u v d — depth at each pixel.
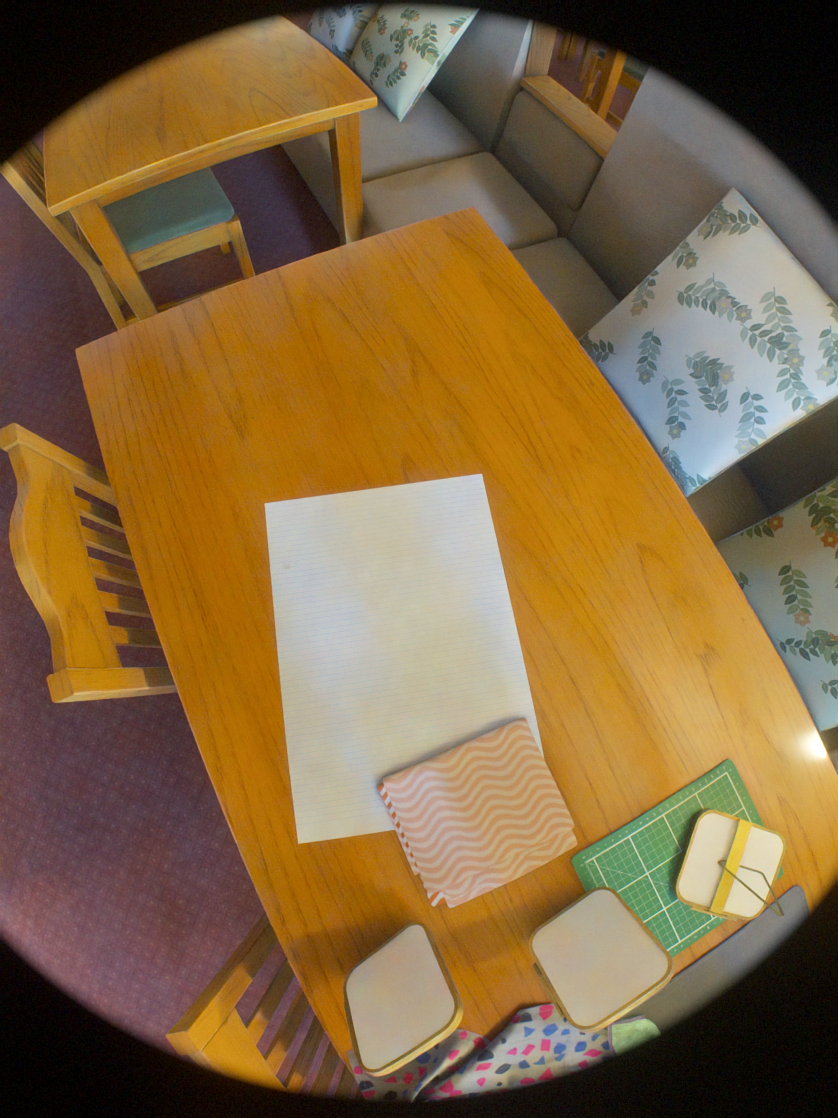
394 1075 0.445
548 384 0.691
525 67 1.069
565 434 0.669
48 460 0.597
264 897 0.504
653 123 0.841
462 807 0.527
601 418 0.677
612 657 0.584
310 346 0.704
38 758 1.210
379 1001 0.424
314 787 0.539
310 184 1.660
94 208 0.879
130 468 0.646
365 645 0.584
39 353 1.577
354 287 0.737
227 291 0.734
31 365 1.563
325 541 0.620
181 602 0.596
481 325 0.719
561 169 1.112
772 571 0.830
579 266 1.143
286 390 0.683
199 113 0.881
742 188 0.755
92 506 0.669
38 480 0.560
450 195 1.193
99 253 0.976
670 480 0.652
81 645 0.514
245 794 0.536
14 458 0.550
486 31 1.059
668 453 0.946
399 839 0.523
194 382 0.685
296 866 0.515
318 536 0.622
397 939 0.485
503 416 0.675
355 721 0.560
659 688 0.574
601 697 0.571
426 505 0.636
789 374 0.740
